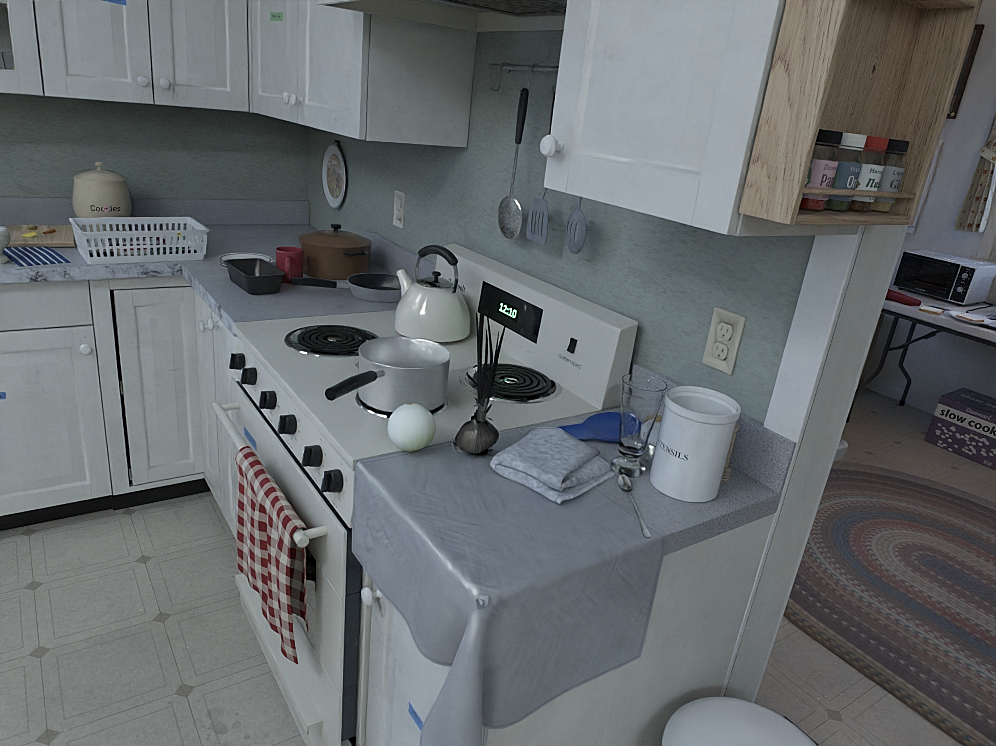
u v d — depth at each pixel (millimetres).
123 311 2192
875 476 3379
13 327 2039
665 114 940
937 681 2107
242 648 1946
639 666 1161
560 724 1088
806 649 2191
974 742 1900
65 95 2131
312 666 1482
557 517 1068
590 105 1064
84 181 2302
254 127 2771
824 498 3117
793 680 2060
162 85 2240
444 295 1730
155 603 2070
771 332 1211
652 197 977
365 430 1270
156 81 2253
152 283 2211
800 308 1144
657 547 1043
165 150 2624
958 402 3707
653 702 1239
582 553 983
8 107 2314
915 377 4356
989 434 3607
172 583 2159
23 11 2002
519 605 908
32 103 2346
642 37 956
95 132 2478
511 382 1549
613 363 1443
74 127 2438
